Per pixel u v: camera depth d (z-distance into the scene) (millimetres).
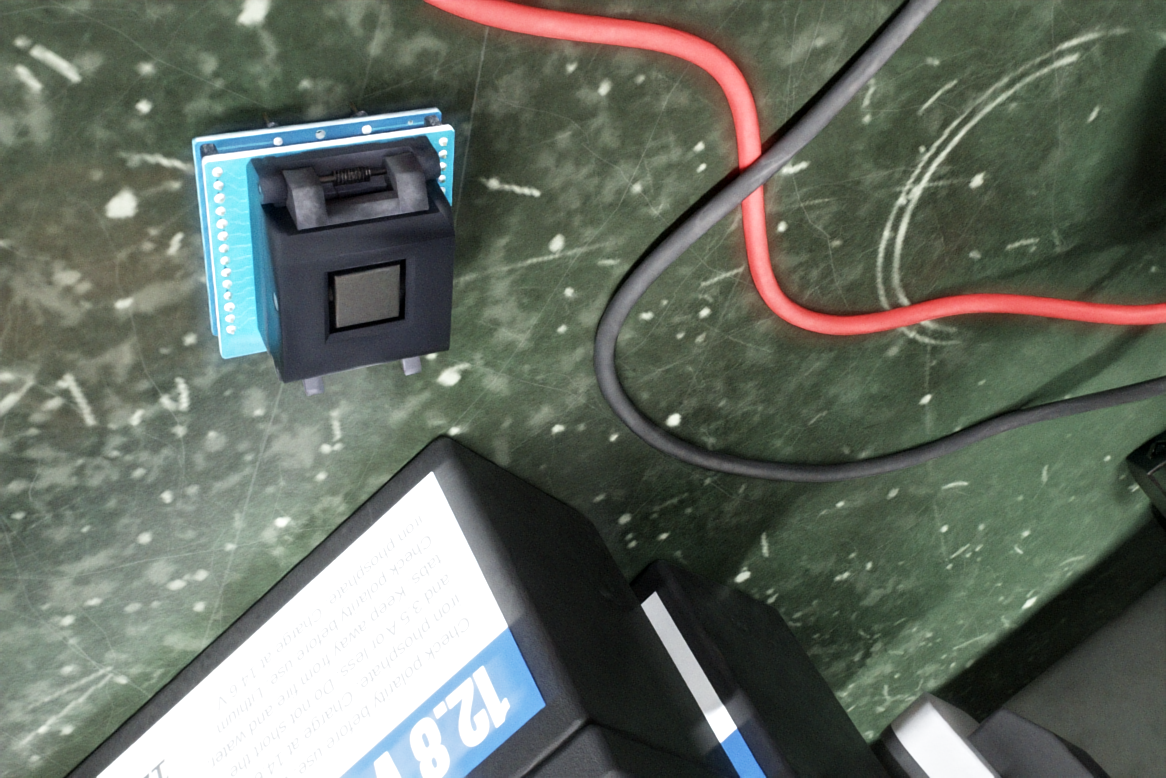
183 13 223
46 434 265
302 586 312
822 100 285
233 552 306
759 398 351
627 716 272
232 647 316
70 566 289
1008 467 426
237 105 237
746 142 286
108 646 309
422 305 236
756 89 283
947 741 146
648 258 293
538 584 286
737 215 305
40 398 259
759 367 343
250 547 308
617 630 305
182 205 245
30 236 237
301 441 293
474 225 275
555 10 251
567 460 335
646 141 280
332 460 301
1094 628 529
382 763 277
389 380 293
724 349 333
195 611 314
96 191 236
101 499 281
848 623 448
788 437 368
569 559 314
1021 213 347
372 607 296
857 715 494
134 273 250
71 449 269
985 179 333
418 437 308
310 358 233
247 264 239
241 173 227
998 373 390
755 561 401
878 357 361
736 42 273
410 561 296
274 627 310
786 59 282
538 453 329
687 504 368
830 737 368
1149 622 542
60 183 233
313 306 226
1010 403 403
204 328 264
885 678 484
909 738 148
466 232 275
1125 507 475
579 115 268
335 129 236
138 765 316
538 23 245
